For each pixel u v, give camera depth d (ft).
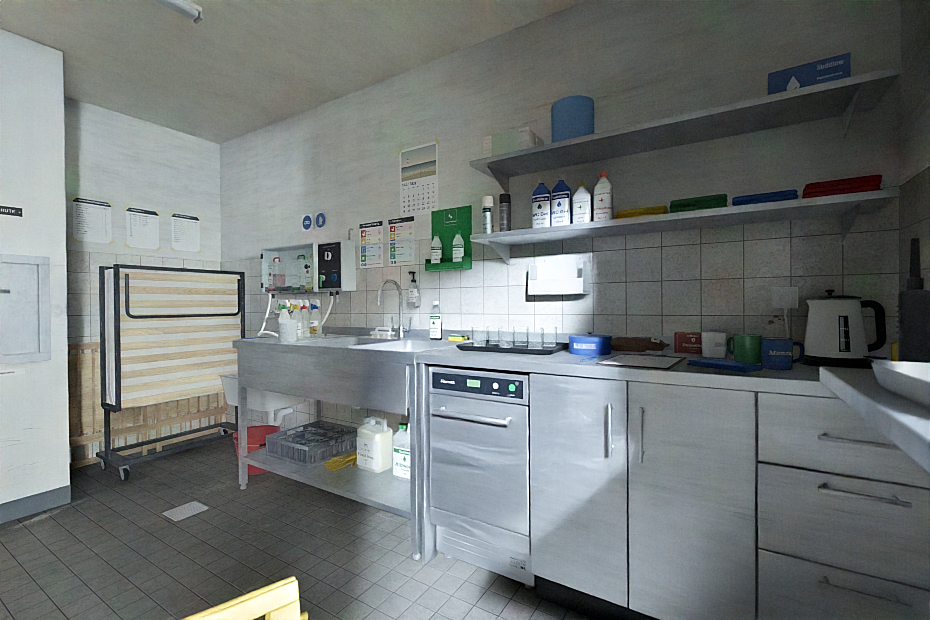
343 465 7.602
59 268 7.633
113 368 8.859
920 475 3.221
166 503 7.654
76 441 9.058
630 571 4.356
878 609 3.355
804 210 4.645
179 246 11.249
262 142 11.033
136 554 6.083
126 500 7.785
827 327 4.208
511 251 7.224
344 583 5.412
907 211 4.491
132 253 10.362
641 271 6.116
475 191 7.597
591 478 4.561
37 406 7.384
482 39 7.441
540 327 6.956
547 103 6.855
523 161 6.416
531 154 6.119
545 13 6.787
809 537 3.580
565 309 6.727
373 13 6.755
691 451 4.047
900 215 4.669
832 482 3.496
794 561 3.636
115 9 6.617
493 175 6.746
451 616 4.824
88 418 9.397
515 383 5.103
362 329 9.075
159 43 7.480
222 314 10.368
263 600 2.453
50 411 7.526
